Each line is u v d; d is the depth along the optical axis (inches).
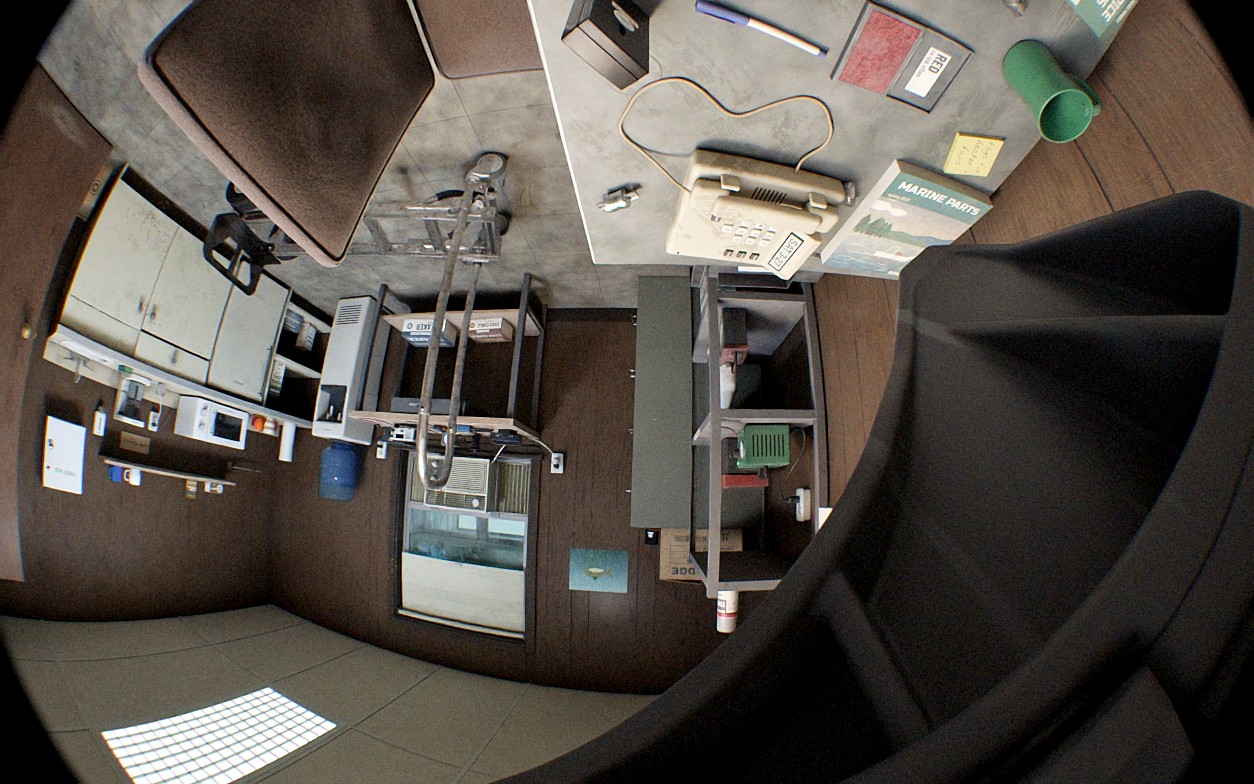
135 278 37.49
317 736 39.06
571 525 92.02
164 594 48.00
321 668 63.06
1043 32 6.28
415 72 19.93
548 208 66.46
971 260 2.33
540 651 84.41
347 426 88.02
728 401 69.39
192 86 5.99
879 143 16.24
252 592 81.02
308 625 83.37
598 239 27.16
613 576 88.49
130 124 21.37
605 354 102.01
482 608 89.48
